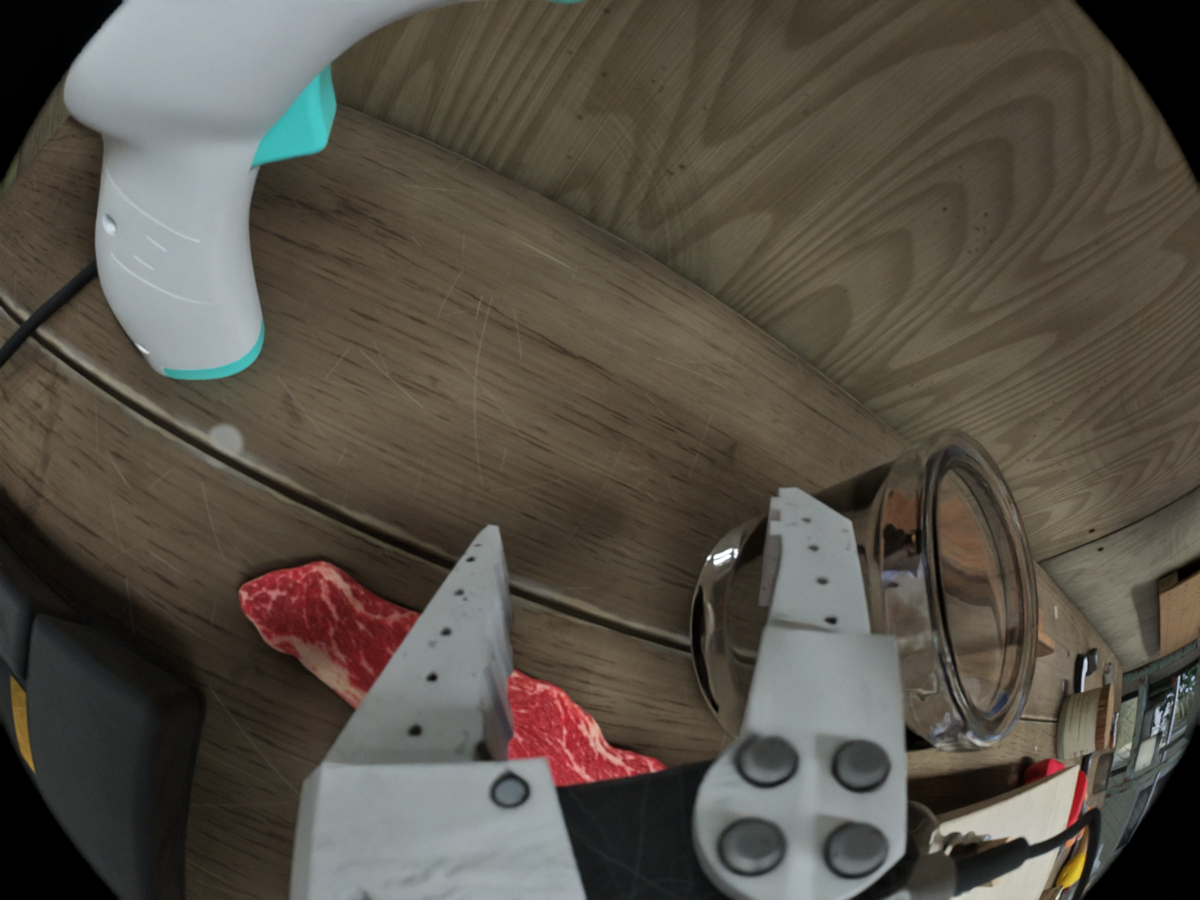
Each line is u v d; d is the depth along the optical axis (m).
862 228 0.193
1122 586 0.397
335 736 0.108
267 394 0.130
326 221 0.157
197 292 0.089
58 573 0.079
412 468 0.146
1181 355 0.151
